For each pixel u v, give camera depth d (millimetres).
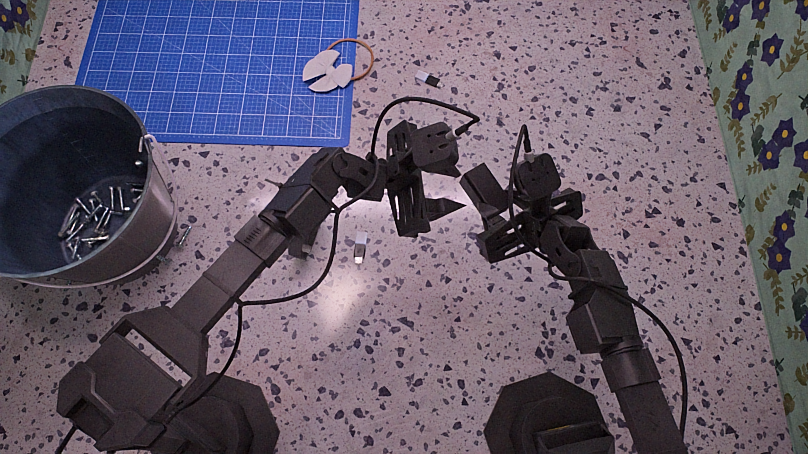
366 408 907
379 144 1079
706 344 947
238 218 1023
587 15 1194
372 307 966
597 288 566
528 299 973
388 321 958
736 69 1041
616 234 1017
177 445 676
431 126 599
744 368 933
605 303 559
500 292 977
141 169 1015
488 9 1197
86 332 947
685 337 951
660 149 1080
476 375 927
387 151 711
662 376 928
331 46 1149
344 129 1086
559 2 1206
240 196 1038
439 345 944
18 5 1095
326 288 977
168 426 691
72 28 1173
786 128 907
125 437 474
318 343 944
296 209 550
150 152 804
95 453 879
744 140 1019
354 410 906
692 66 1150
